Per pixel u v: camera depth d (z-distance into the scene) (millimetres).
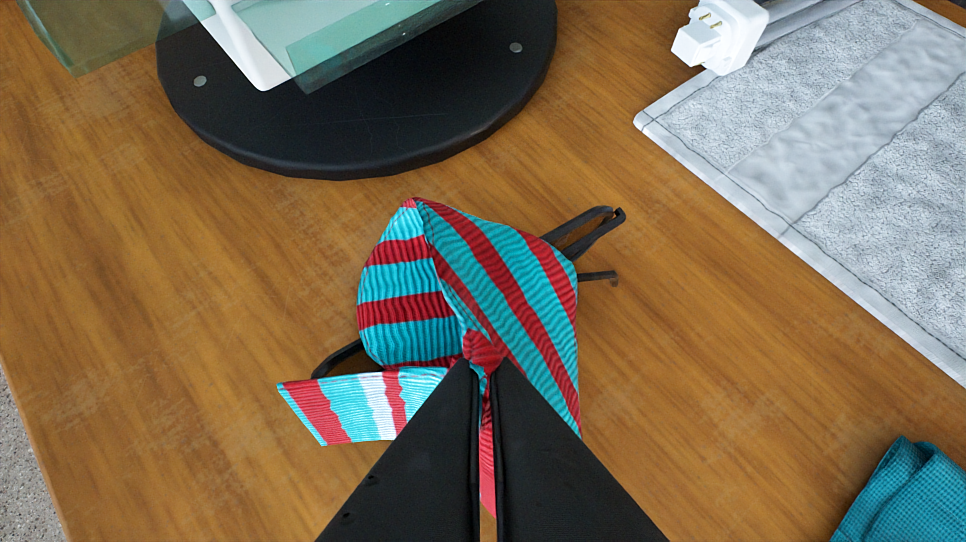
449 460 84
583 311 221
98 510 187
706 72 282
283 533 182
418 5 214
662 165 257
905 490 178
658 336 215
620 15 311
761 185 246
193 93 268
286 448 196
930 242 230
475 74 269
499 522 82
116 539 182
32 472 888
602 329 217
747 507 184
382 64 267
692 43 260
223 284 229
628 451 194
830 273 224
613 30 305
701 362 210
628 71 288
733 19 255
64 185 256
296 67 197
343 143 251
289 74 197
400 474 81
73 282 231
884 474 181
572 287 179
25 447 908
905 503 177
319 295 226
